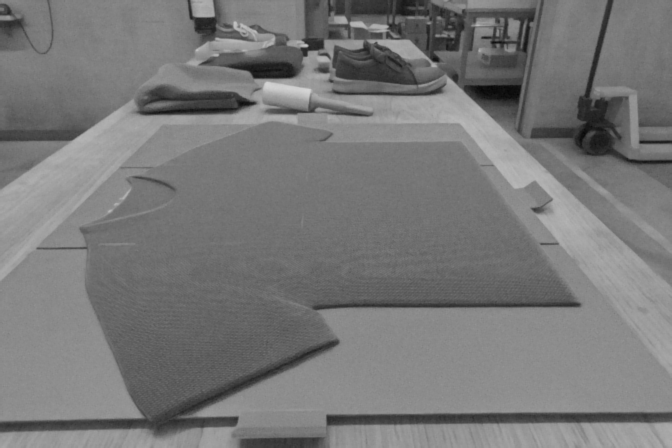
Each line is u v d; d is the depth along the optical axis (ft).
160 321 1.379
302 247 1.737
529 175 2.426
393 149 2.656
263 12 10.462
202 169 2.397
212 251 1.713
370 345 1.313
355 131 2.991
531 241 1.765
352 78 3.884
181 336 1.323
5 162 10.422
